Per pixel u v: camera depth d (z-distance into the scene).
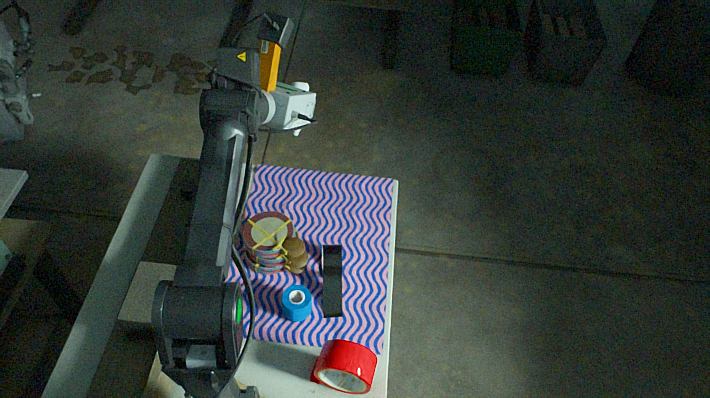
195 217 0.620
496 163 2.565
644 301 2.148
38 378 1.813
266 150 2.523
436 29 3.217
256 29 3.103
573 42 2.726
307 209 1.213
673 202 2.484
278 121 0.857
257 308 1.056
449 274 2.168
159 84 2.760
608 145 2.691
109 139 2.503
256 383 0.967
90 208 2.256
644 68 2.942
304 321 1.046
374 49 3.057
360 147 2.574
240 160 0.685
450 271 2.177
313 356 1.005
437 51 3.083
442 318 2.045
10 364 1.562
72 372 0.959
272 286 1.088
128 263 1.102
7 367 1.557
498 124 2.735
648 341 2.041
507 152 2.616
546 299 2.125
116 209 2.261
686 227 2.397
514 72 3.008
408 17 3.276
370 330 1.043
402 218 2.327
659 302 2.149
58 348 1.881
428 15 3.303
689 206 2.475
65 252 2.119
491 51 2.839
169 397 0.936
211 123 0.693
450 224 2.324
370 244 1.167
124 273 1.087
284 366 0.990
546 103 2.860
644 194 2.503
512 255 2.244
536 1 2.931
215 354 0.607
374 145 2.588
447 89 2.880
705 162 2.660
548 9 3.058
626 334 2.053
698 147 2.724
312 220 1.196
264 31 0.822
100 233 2.181
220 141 0.684
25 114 2.413
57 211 2.244
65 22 3.030
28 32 2.370
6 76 2.582
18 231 1.297
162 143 2.509
